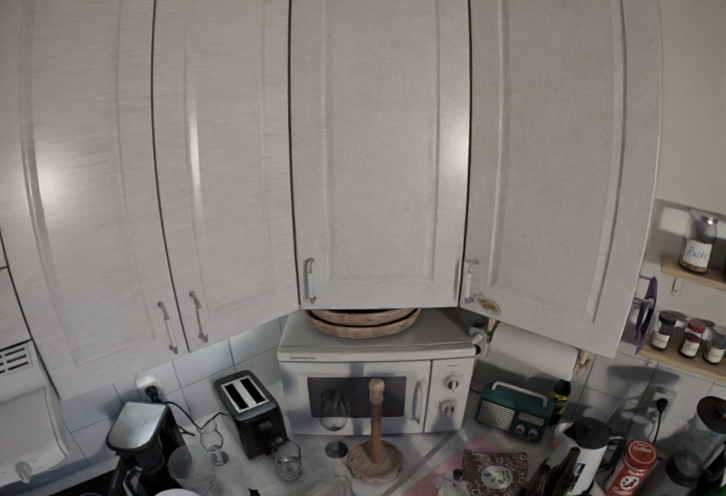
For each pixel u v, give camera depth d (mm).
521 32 594
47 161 403
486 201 765
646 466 628
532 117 640
